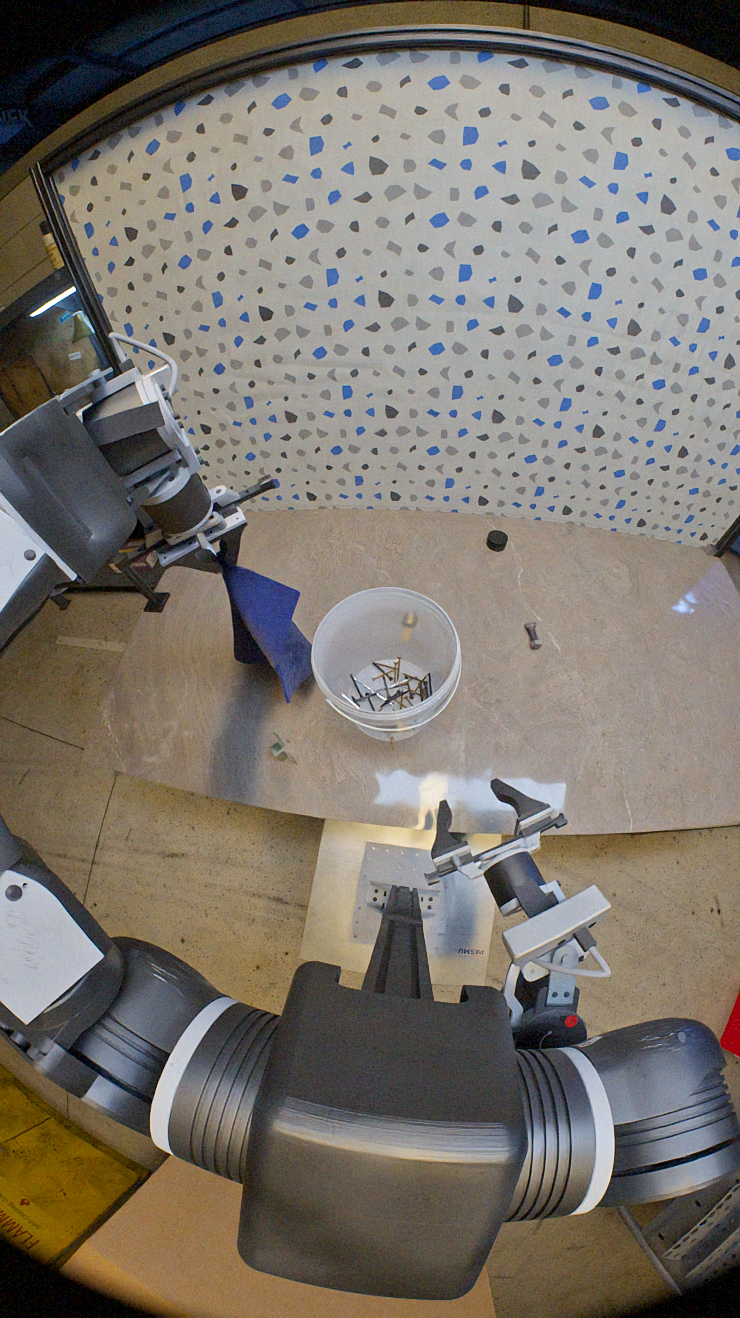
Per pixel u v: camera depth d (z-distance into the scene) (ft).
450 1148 0.169
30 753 4.450
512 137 0.556
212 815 4.051
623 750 1.844
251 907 3.491
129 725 2.055
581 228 0.912
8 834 0.278
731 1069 1.695
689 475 2.085
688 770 1.737
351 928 2.185
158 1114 0.199
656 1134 0.165
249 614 1.315
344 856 2.484
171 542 0.884
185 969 0.454
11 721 4.773
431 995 0.688
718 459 1.878
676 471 2.094
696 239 0.726
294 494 2.881
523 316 1.440
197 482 0.791
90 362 3.348
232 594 1.271
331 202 0.948
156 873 3.644
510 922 3.318
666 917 3.077
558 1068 0.318
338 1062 0.303
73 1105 1.592
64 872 3.528
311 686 2.151
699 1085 0.205
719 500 2.182
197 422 2.217
